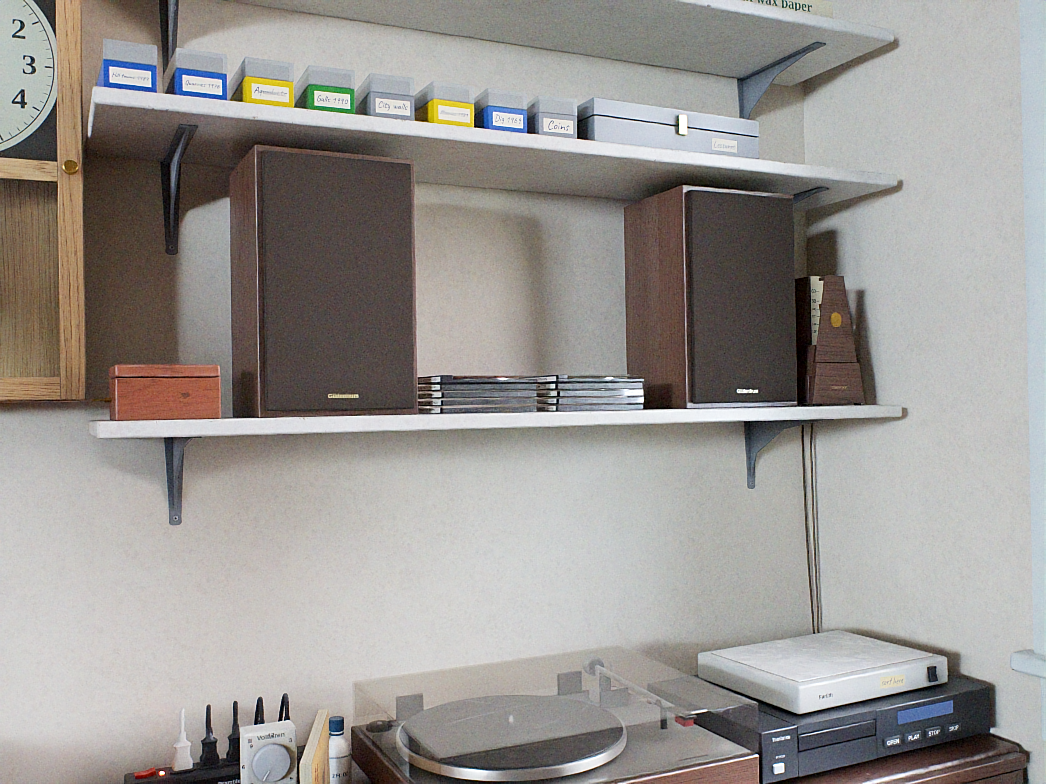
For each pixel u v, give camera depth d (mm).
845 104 1799
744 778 1256
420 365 1563
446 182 1566
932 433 1630
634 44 1647
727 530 1807
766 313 1565
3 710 1309
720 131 1520
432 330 1572
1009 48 1490
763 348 1562
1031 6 1433
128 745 1374
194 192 1422
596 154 1408
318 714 1254
